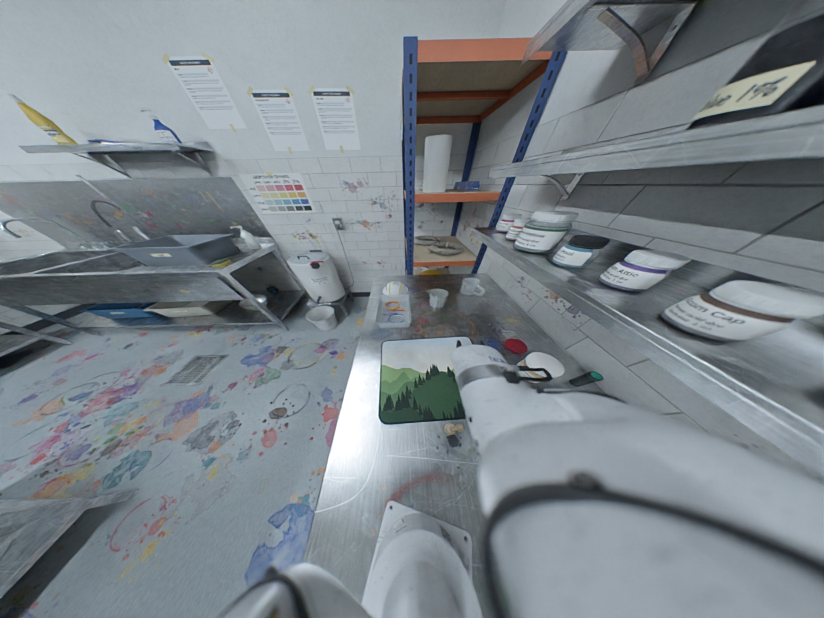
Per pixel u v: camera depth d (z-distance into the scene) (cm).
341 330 165.8
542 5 53.9
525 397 15.6
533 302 62.6
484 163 93.3
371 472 30.3
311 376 126.3
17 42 75.7
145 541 68.3
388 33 75.9
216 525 71.2
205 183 117.6
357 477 29.9
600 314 24.2
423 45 45.3
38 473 85.6
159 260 109.4
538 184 58.2
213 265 109.2
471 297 75.9
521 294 68.8
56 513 60.9
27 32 73.9
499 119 78.8
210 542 67.8
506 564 5.5
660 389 32.2
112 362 140.3
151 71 82.3
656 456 6.5
